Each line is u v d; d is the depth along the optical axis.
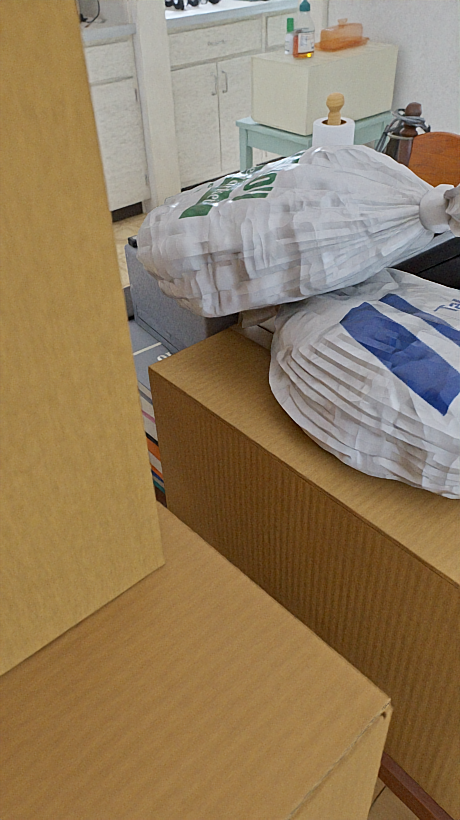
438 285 0.516
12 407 0.208
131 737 0.244
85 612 0.283
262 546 0.579
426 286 0.504
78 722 0.250
